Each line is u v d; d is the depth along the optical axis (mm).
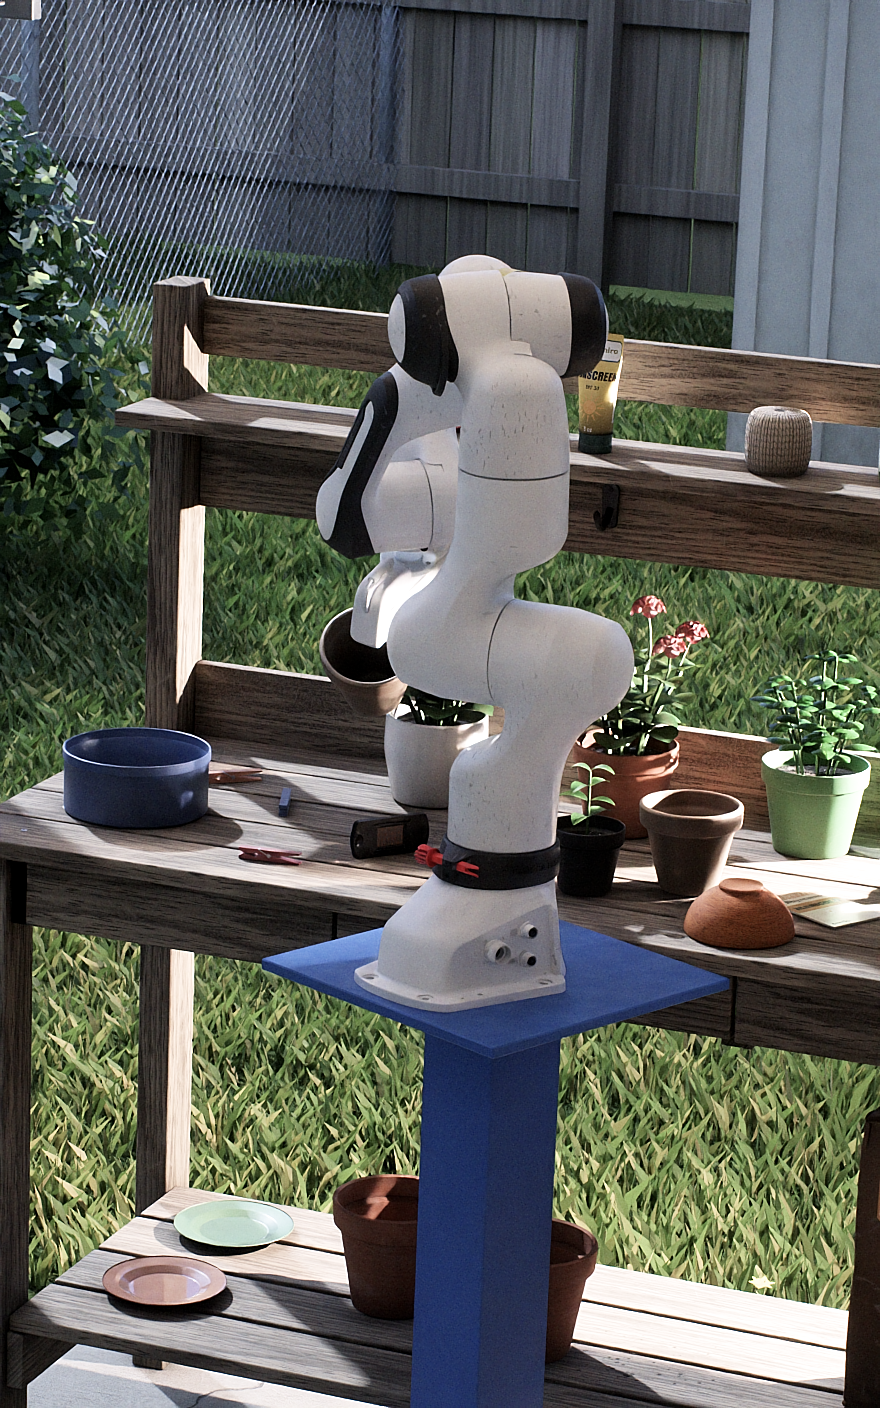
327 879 4473
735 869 4569
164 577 4949
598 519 4718
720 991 4112
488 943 4016
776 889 4502
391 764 4754
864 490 4523
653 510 4745
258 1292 4853
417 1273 4205
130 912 4566
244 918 4514
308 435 4723
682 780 4811
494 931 4019
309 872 4495
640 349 4704
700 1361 4709
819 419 4644
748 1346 4756
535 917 4045
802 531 4683
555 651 3956
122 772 4605
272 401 4900
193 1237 4976
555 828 4067
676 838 4426
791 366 4642
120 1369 5218
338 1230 5050
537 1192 4164
